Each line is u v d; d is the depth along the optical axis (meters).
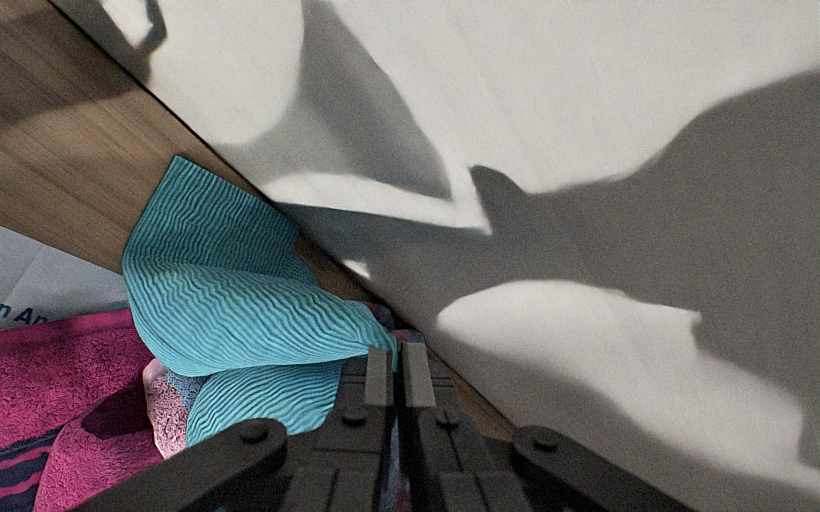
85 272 0.206
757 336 0.147
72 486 0.172
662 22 0.083
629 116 0.103
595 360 0.228
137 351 0.212
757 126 0.091
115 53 0.206
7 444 0.178
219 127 0.218
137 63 0.204
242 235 0.253
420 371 0.111
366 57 0.129
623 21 0.087
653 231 0.130
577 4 0.088
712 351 0.168
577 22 0.091
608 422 0.304
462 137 0.137
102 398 0.191
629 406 0.259
